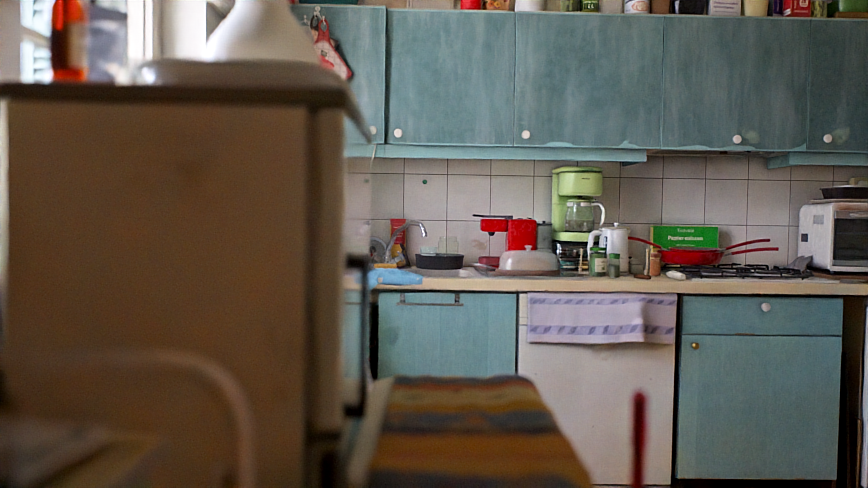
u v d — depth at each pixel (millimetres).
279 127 1099
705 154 3186
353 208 1261
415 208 3227
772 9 2963
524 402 1367
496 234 3239
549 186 3236
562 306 2644
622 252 2893
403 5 3199
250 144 1099
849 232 2995
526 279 2659
